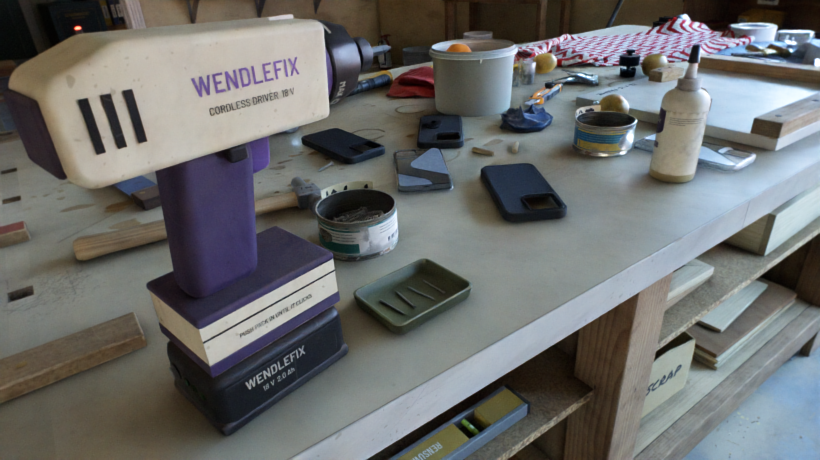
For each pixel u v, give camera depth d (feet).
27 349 1.464
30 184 2.604
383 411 1.216
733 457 4.264
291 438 1.147
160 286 1.140
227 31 0.925
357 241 1.758
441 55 3.132
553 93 3.544
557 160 2.528
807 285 5.003
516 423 2.719
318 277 1.227
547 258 1.747
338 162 2.657
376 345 1.404
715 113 2.863
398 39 16.982
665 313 3.449
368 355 1.371
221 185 1.036
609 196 2.144
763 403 4.736
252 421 1.194
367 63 1.251
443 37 15.548
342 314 1.533
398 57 17.282
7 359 1.359
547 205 2.100
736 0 9.369
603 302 1.652
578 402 2.840
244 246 1.117
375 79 3.918
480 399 2.875
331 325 1.298
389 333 1.445
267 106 1.016
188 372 1.161
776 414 4.621
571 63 4.347
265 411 1.219
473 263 1.743
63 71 0.766
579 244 1.817
